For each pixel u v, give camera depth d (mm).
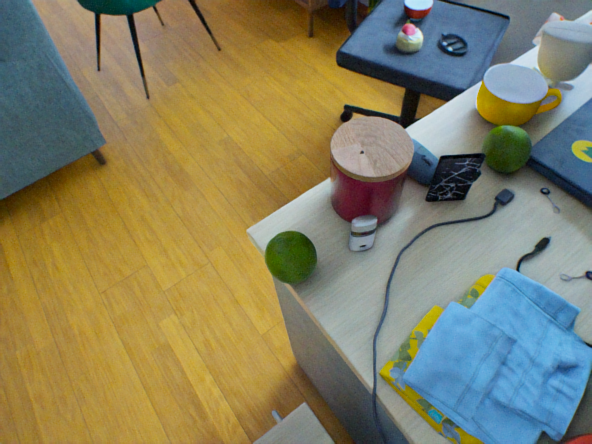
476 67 1156
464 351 454
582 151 611
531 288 493
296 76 1974
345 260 567
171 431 1136
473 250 561
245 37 2196
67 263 1474
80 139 1520
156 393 1197
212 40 2092
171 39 2243
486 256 554
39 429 1161
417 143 633
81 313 1359
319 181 1599
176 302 1357
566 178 588
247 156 1702
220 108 1885
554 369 441
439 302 523
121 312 1351
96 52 2049
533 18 1455
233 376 1209
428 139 682
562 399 429
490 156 600
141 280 1413
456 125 696
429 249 567
